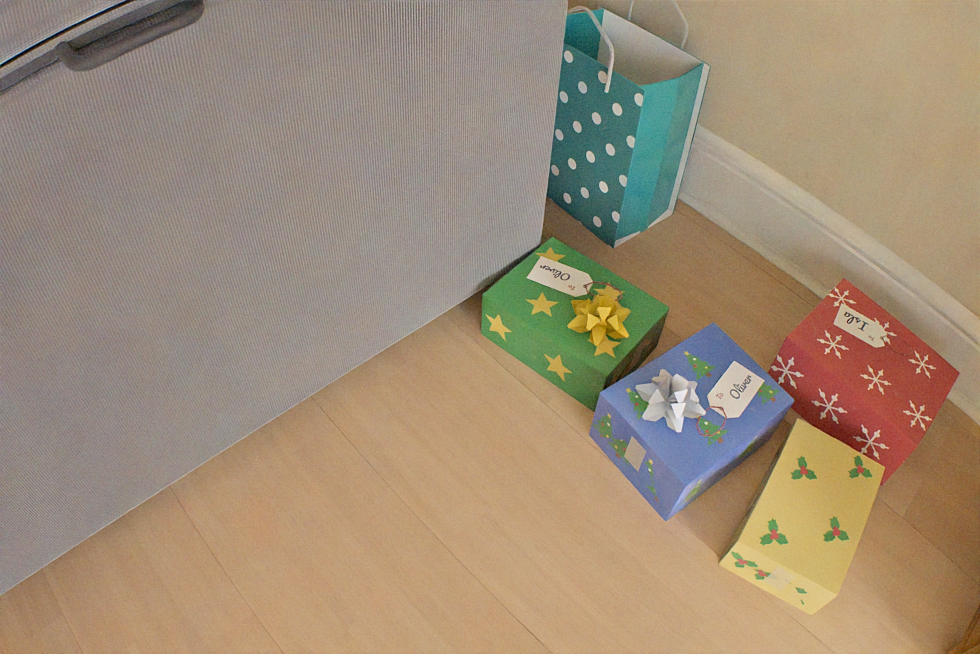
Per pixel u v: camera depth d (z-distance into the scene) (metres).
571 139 0.909
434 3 0.513
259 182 0.504
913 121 0.697
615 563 0.656
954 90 0.632
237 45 0.418
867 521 0.686
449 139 0.626
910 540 0.667
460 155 0.650
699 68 0.822
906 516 0.688
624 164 0.850
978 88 0.604
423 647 0.591
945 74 0.631
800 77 0.793
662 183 0.933
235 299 0.556
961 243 0.718
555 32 0.632
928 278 0.781
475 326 0.848
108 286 0.453
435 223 0.686
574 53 0.824
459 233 0.724
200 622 0.582
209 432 0.627
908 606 0.612
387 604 0.617
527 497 0.702
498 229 0.769
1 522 0.474
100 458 0.536
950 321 0.766
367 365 0.802
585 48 0.948
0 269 0.372
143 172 0.423
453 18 0.537
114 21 0.344
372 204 0.608
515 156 0.710
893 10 0.642
